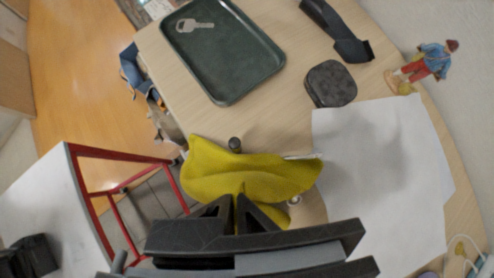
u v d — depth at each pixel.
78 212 0.306
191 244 0.065
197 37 0.245
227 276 0.062
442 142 0.251
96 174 1.100
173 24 0.247
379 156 0.239
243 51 0.245
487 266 0.189
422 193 0.235
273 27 0.258
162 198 1.111
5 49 0.860
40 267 0.234
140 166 1.130
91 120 1.149
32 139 1.087
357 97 0.250
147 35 0.247
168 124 0.965
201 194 0.172
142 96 1.195
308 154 0.171
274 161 0.195
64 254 0.287
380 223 0.226
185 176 0.232
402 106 0.249
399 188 0.234
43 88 1.155
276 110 0.240
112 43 1.242
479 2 0.118
